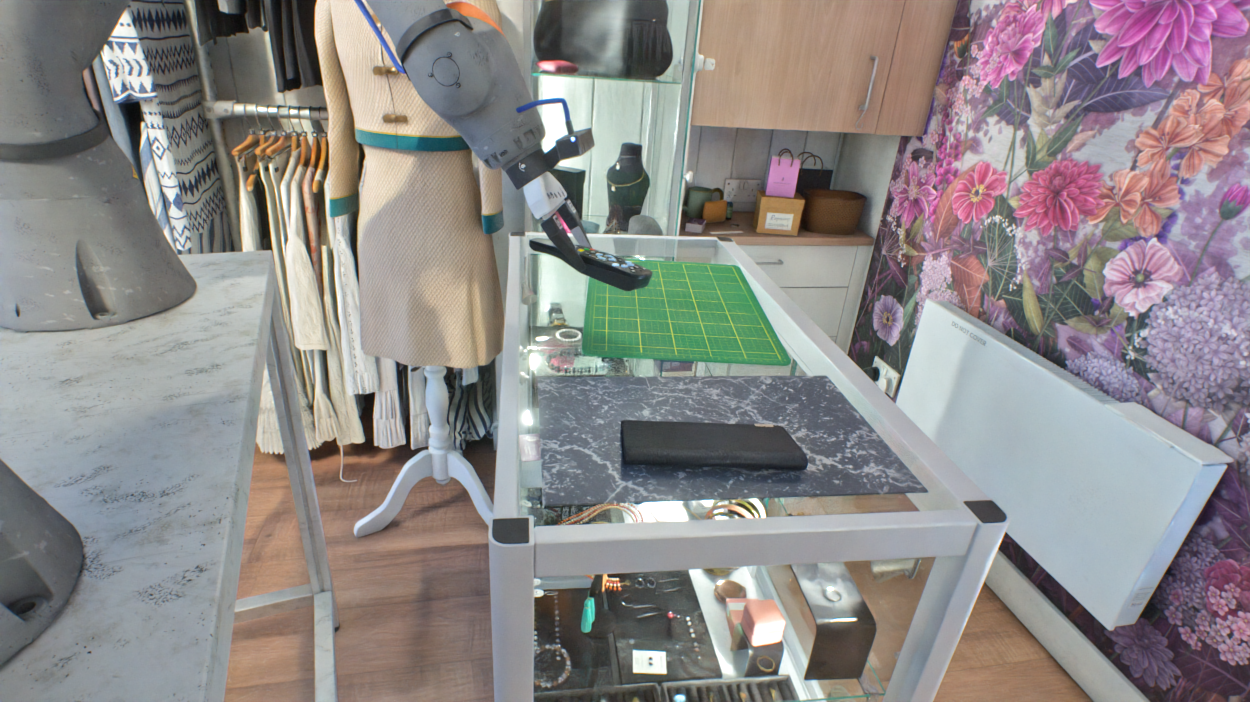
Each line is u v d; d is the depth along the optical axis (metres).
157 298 0.886
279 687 1.405
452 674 1.460
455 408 2.295
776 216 2.244
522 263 1.439
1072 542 1.456
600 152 1.873
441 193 1.454
